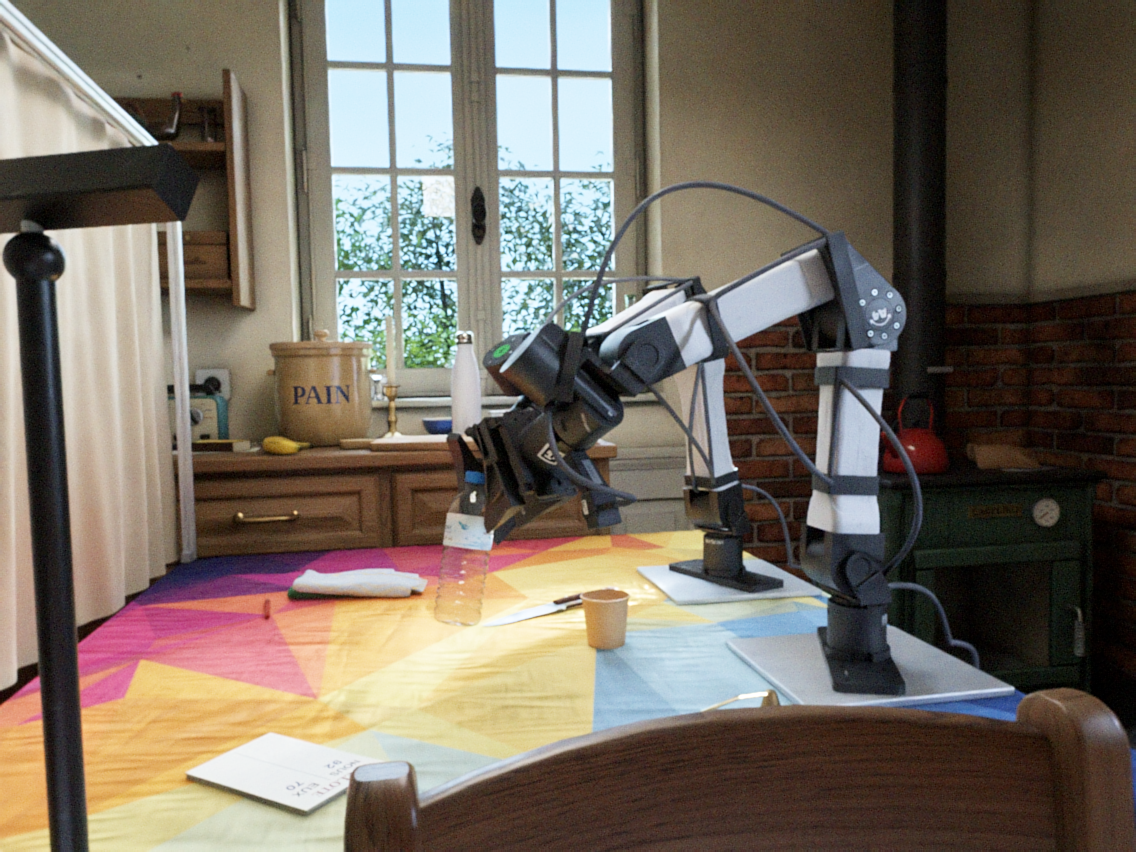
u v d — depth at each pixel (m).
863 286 0.881
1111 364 2.297
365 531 1.838
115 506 1.280
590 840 0.393
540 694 0.898
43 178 0.415
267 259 2.244
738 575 1.331
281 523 1.813
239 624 1.185
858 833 0.422
